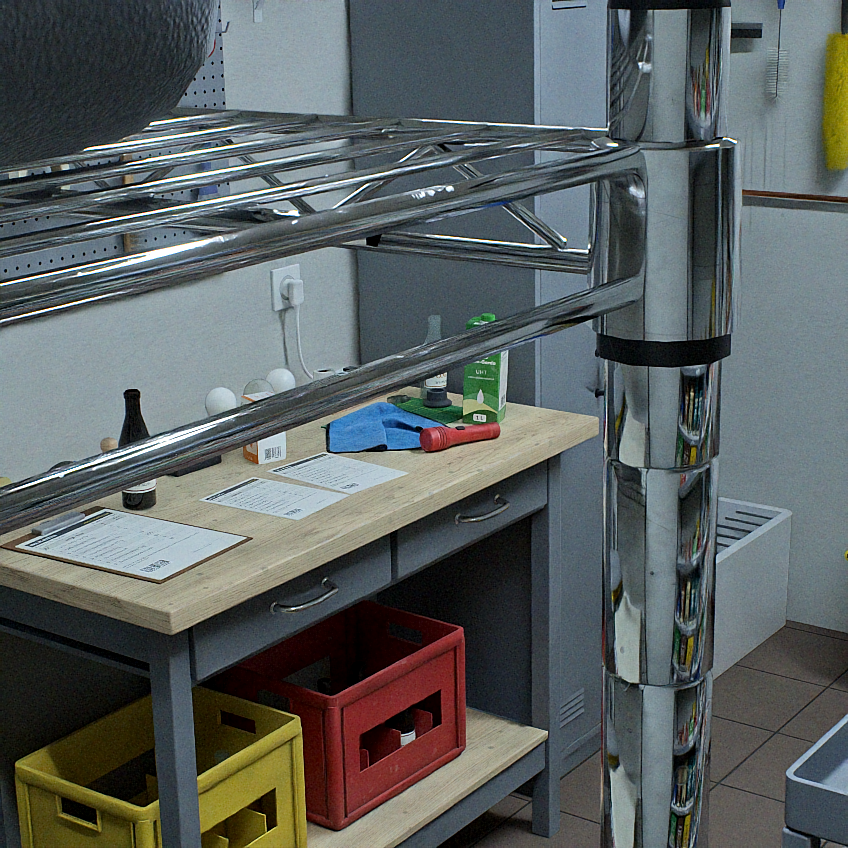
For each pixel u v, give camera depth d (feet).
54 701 10.266
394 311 11.921
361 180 1.023
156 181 1.003
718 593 13.851
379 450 10.327
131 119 1.058
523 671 11.996
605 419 1.219
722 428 15.218
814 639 14.841
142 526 9.063
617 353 1.174
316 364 11.840
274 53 11.024
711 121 1.126
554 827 11.702
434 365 0.960
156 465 0.789
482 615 12.096
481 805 10.928
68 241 0.841
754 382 14.923
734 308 1.165
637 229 1.134
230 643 8.607
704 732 1.259
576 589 12.227
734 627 14.223
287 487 9.690
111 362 10.244
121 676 10.707
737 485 15.264
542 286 11.253
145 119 1.082
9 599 8.947
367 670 11.513
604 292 1.112
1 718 9.938
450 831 10.666
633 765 1.253
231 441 0.831
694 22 1.104
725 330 1.161
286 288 11.353
